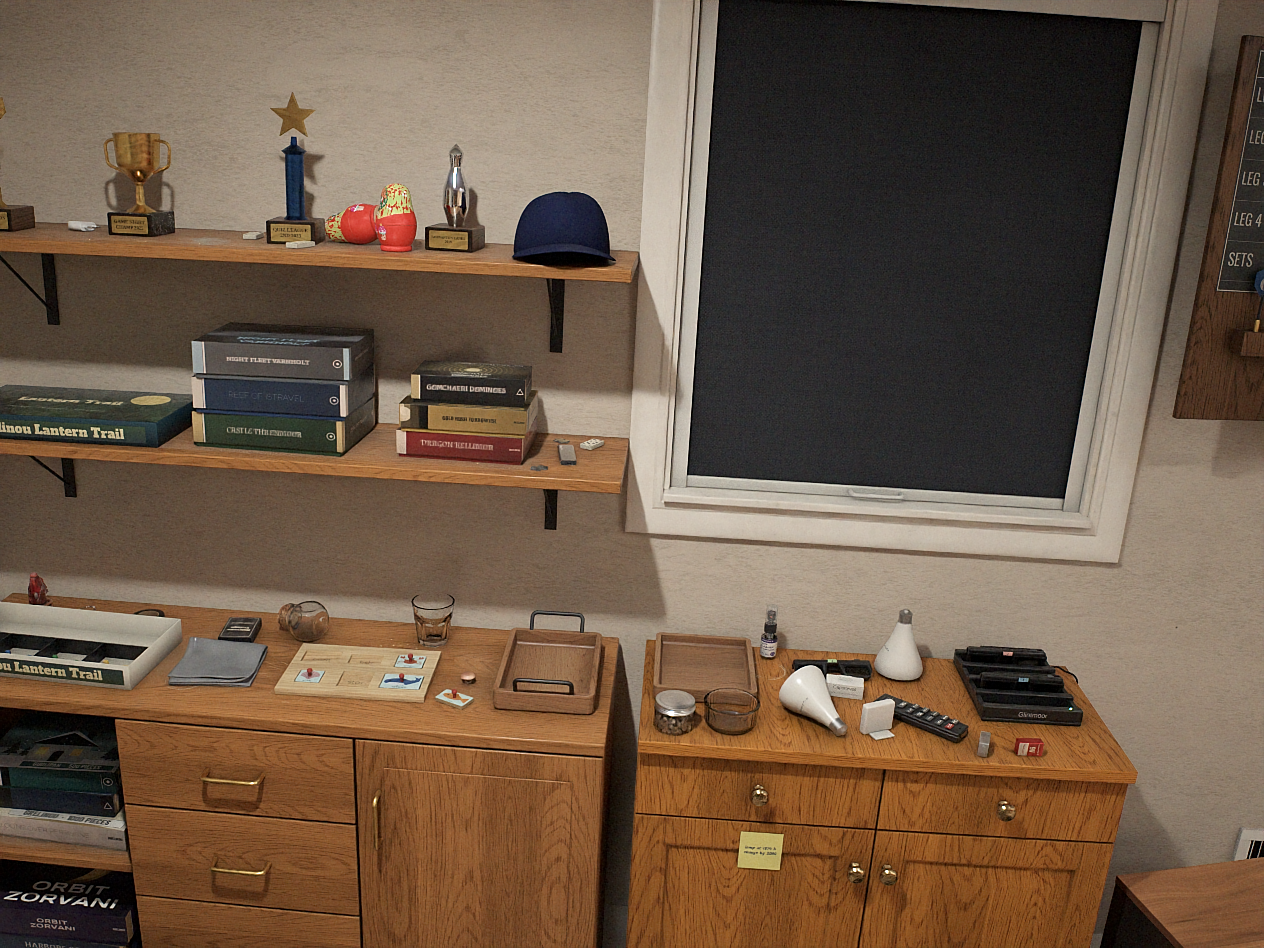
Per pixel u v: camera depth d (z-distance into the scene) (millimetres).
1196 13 1879
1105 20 1929
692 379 2150
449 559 2269
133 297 2140
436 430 1953
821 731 1960
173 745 1930
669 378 2124
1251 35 1760
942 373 2133
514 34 1962
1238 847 2365
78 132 2050
